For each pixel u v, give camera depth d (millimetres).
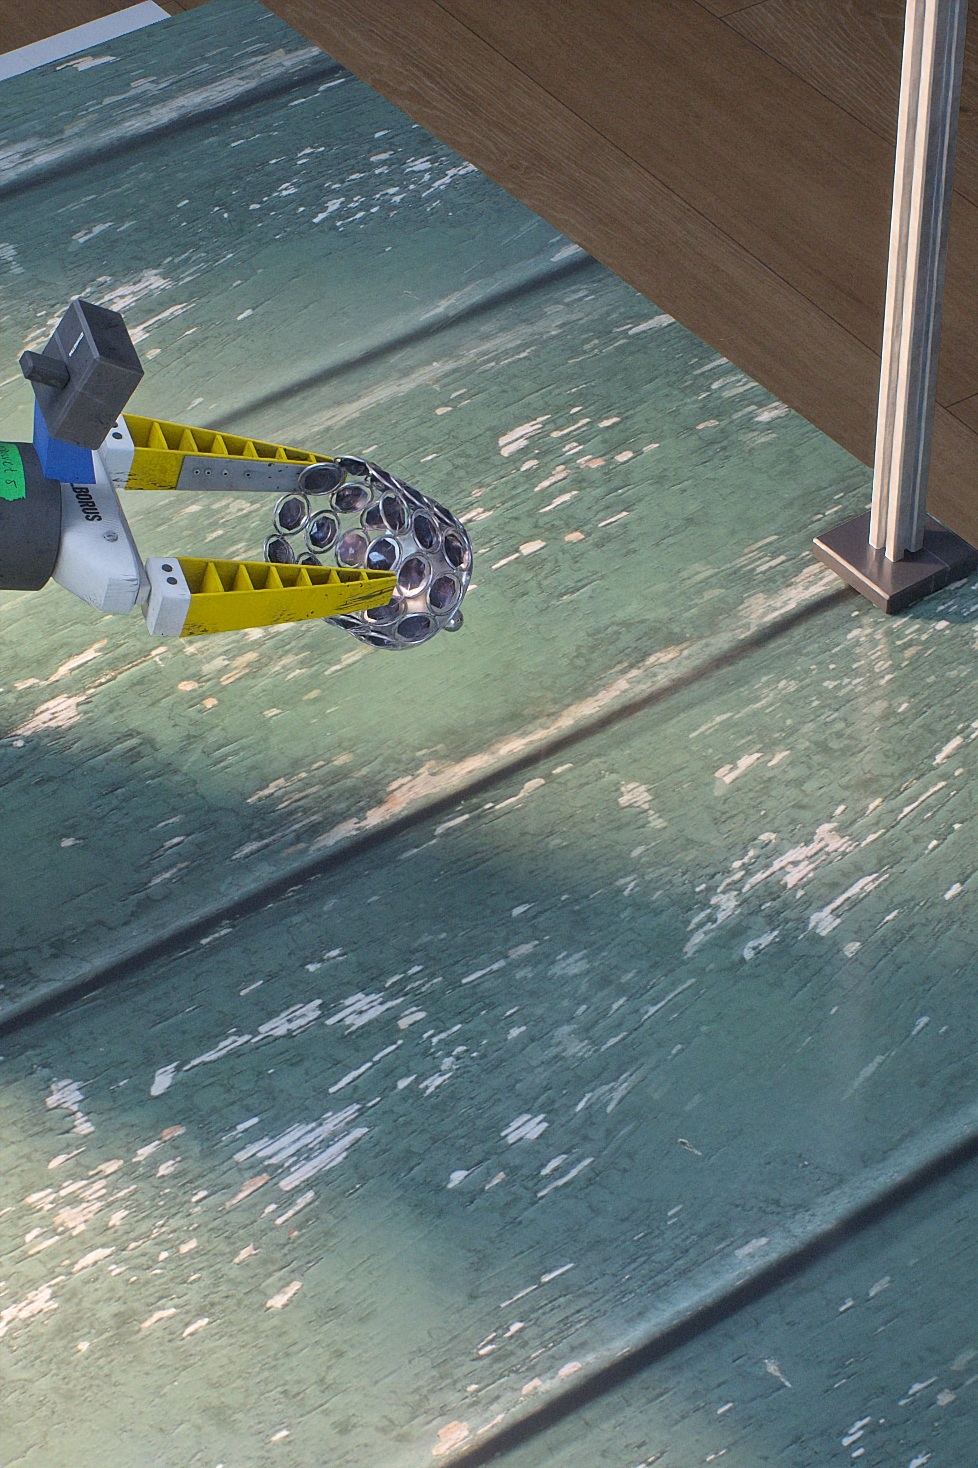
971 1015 1436
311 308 1834
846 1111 1398
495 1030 1436
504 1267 1342
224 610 1340
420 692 1599
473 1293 1332
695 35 3463
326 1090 1414
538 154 3305
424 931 1481
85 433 1307
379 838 1525
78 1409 1296
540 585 1655
